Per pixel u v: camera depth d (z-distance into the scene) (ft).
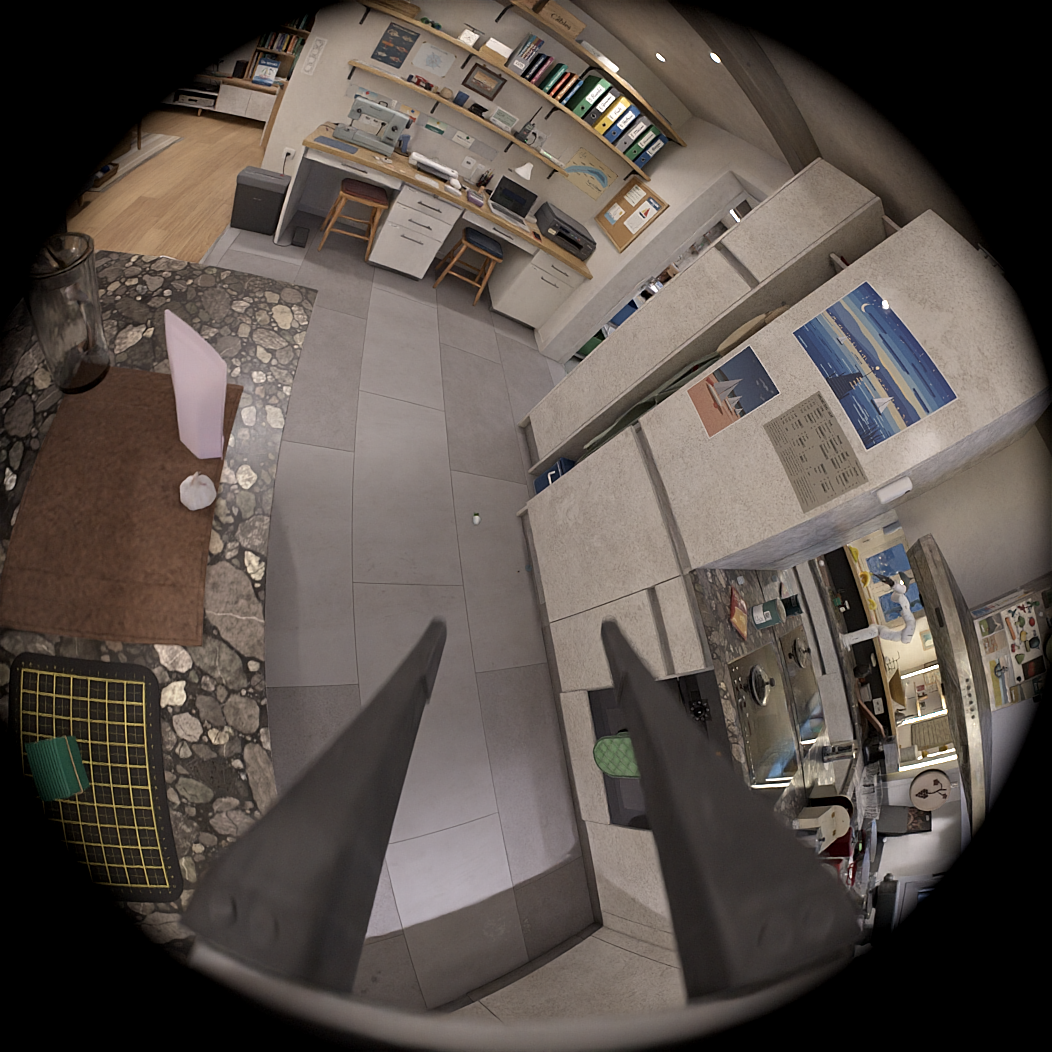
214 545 1.393
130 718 0.905
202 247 4.776
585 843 4.591
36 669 0.700
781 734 3.700
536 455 7.480
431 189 5.702
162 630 1.118
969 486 2.566
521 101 5.373
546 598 5.765
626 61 4.420
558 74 4.433
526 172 6.414
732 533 3.526
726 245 4.056
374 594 4.681
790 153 3.052
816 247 3.049
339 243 7.035
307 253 6.325
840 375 2.629
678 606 3.954
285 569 4.113
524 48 3.866
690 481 3.982
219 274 1.845
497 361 8.424
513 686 5.289
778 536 3.239
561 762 5.161
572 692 5.074
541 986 2.647
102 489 1.106
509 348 8.982
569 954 3.233
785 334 3.066
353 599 4.492
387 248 6.889
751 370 3.402
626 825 3.951
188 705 1.083
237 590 1.391
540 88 4.839
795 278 3.527
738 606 3.949
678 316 4.764
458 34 3.732
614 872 3.896
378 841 0.186
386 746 0.230
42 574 0.826
